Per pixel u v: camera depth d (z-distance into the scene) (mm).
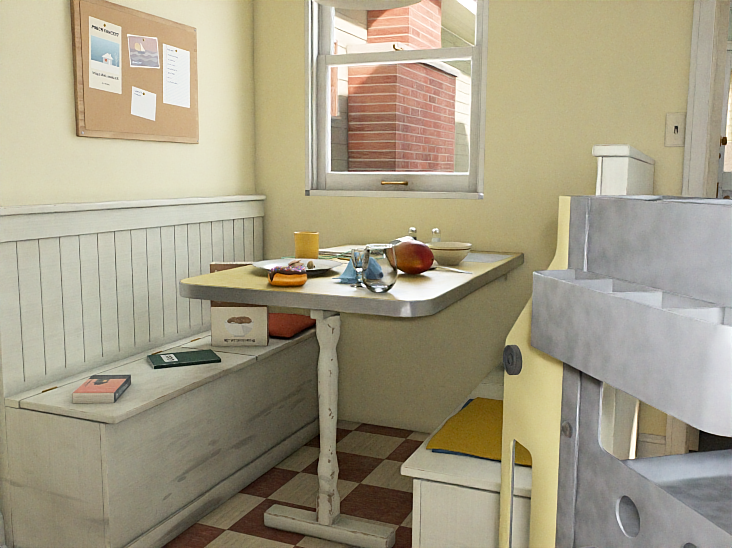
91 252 2231
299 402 2807
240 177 3048
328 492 2092
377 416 3068
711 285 516
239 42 2982
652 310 489
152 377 2175
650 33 2487
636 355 508
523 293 2765
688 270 539
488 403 1934
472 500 1478
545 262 2719
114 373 2215
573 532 709
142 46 2427
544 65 2634
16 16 1988
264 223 3167
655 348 487
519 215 2735
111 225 2292
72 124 2193
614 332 533
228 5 2896
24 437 1957
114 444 1874
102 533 1888
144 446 1983
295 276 1878
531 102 2668
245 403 2447
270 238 3164
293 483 2492
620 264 623
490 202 2771
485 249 2801
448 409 2940
